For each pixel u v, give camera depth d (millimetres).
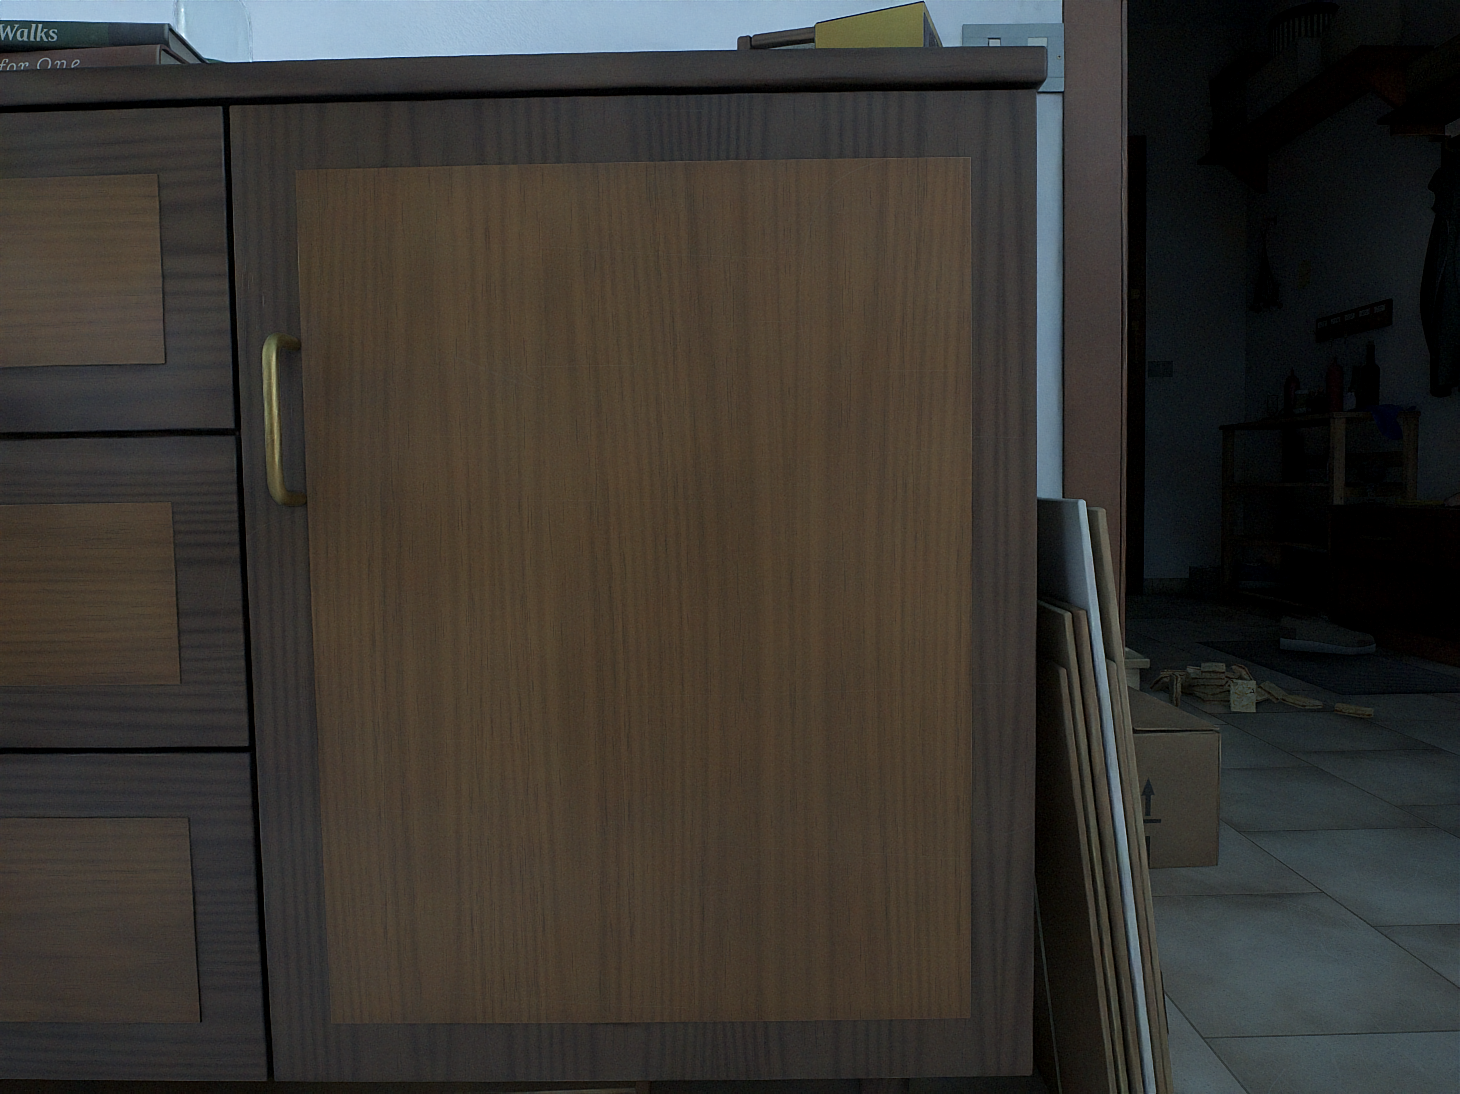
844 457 631
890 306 625
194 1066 660
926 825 645
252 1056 659
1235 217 4494
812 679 640
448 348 628
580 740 643
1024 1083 885
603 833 647
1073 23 1048
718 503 633
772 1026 656
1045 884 777
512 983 653
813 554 635
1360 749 1941
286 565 639
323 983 656
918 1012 653
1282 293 4208
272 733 646
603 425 631
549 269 625
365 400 631
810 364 628
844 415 629
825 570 635
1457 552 2673
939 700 640
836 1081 893
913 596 636
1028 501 634
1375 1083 869
